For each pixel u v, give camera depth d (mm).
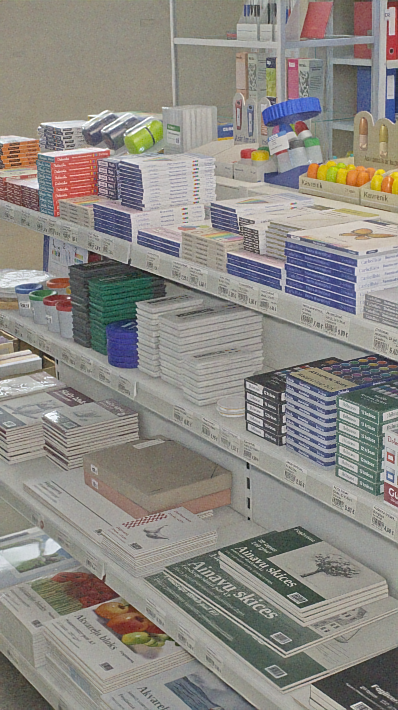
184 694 2635
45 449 3213
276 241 2129
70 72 6985
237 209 2269
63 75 6966
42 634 2926
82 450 3115
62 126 3251
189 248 2304
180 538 2615
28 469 3160
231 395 2435
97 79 7088
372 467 1964
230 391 2429
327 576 2407
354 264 1893
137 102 7267
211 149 2945
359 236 1989
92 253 3235
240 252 2190
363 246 1915
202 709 2578
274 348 2611
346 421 2000
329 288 1957
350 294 1913
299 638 2261
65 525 2827
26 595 3082
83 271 2756
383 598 2395
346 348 2395
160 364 2590
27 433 3199
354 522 2479
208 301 2807
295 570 2436
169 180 2512
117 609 2940
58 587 3117
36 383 3495
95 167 2817
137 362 2654
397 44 6802
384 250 1905
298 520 2654
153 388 2523
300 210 2302
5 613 3052
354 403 1971
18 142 3221
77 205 2675
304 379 2103
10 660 3051
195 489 2799
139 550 2566
